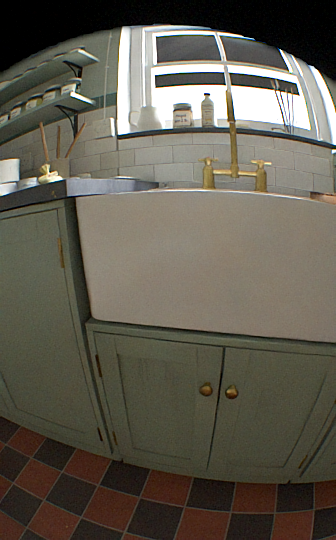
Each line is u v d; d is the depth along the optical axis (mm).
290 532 522
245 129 749
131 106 927
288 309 445
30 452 877
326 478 668
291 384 513
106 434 753
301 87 664
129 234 465
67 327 599
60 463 848
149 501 720
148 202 430
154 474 824
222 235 423
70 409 756
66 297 563
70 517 636
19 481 736
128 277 504
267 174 818
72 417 773
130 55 762
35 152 992
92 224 475
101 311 557
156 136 858
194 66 780
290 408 540
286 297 437
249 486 741
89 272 524
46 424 837
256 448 623
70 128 907
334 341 442
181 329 539
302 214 367
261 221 394
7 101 856
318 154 712
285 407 542
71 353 633
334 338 439
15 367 753
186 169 893
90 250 500
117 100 810
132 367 606
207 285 469
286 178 802
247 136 771
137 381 621
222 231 420
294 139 710
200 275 465
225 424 599
